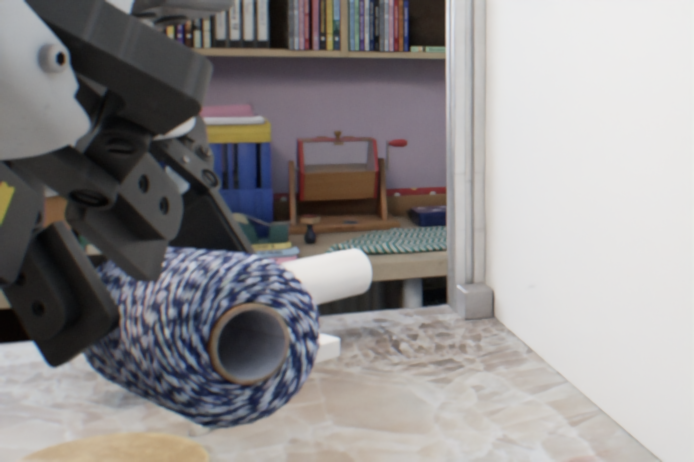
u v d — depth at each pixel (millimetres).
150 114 211
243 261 294
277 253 1789
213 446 747
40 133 191
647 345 763
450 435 788
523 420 826
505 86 1085
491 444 772
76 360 938
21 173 299
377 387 897
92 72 197
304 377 304
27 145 194
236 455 732
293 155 2303
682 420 711
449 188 1175
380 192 2169
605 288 838
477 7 1142
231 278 288
